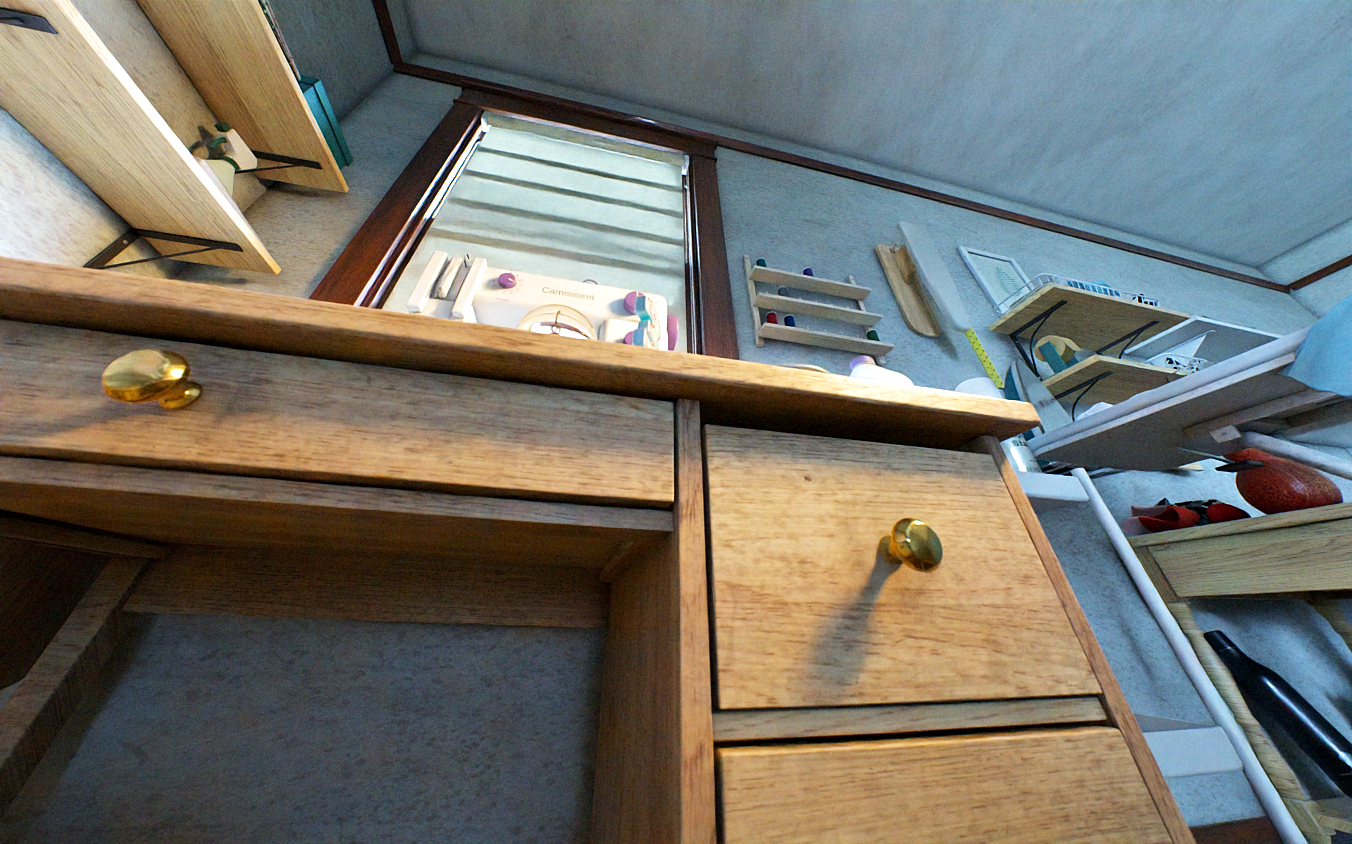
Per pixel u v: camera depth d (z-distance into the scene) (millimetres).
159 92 737
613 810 341
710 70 1643
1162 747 410
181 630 526
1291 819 393
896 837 185
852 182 1777
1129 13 1442
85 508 333
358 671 544
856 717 215
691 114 1791
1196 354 1466
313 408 240
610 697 454
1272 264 2394
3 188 561
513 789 514
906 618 245
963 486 312
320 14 1087
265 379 243
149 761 458
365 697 531
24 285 213
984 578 271
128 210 692
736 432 294
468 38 1559
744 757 190
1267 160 1883
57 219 623
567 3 1465
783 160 1727
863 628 236
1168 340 1398
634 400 293
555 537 385
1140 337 1311
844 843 180
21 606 431
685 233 1400
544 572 596
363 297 880
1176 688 785
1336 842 671
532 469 249
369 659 554
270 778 472
